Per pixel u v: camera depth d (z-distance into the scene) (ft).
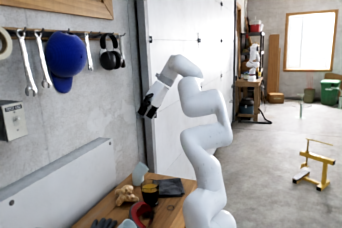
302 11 21.972
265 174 10.508
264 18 23.197
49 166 3.406
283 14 22.559
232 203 8.685
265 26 23.315
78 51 3.376
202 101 2.722
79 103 3.994
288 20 22.468
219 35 12.378
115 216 3.679
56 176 3.281
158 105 3.767
